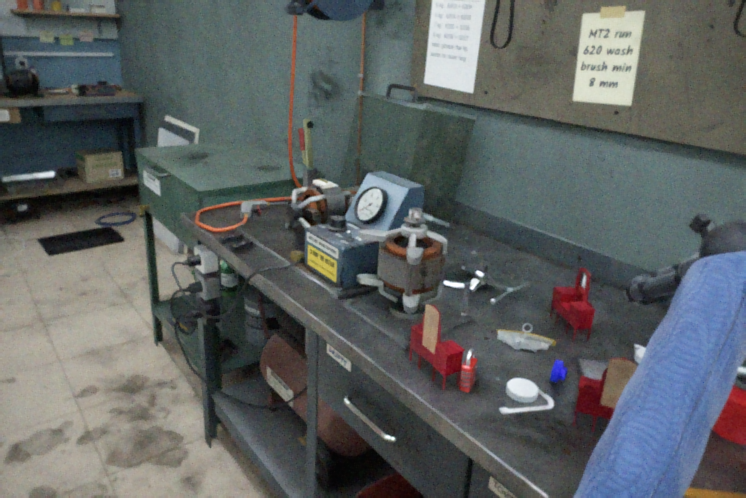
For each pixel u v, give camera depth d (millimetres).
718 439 853
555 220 1499
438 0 1674
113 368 2396
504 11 1496
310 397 1286
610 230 1378
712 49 1120
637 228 1322
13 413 2098
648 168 1278
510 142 1573
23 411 2111
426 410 899
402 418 995
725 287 641
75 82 4375
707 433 582
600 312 1229
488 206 1677
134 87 4333
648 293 877
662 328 656
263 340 2234
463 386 926
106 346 2552
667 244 1273
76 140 4500
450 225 1730
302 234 1556
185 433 2044
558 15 1373
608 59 1291
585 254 1408
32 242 3649
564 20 1363
